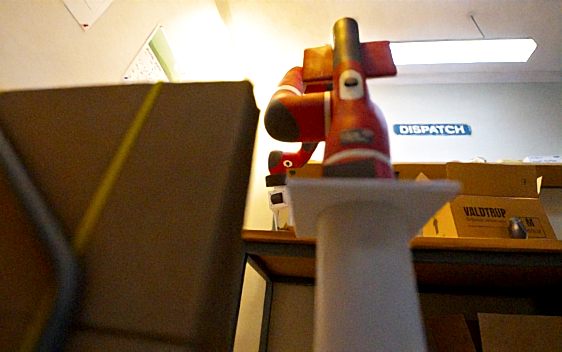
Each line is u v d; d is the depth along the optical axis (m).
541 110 2.039
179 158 0.323
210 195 0.289
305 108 0.664
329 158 0.493
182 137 0.341
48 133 0.378
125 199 0.298
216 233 0.267
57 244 0.251
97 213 0.290
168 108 0.376
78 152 0.348
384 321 0.315
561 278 1.115
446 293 1.383
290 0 1.903
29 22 0.669
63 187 0.318
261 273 1.295
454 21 1.920
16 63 0.642
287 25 2.065
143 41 1.130
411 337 0.314
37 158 0.352
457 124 2.053
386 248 0.365
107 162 0.333
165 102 0.384
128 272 0.251
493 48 1.578
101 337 0.221
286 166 1.242
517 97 2.139
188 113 0.365
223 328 0.287
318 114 0.656
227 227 0.289
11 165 0.318
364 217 0.389
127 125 0.367
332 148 0.497
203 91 0.388
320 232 0.432
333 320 0.338
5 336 0.229
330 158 0.490
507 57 1.618
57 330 0.210
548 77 2.199
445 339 1.035
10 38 0.626
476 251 0.864
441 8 1.853
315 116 0.658
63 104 0.413
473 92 2.222
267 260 1.222
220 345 0.281
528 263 0.824
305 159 1.282
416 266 1.099
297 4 1.923
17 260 0.270
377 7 1.891
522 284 1.263
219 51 1.985
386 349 0.299
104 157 0.338
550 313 1.262
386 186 0.362
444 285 1.393
